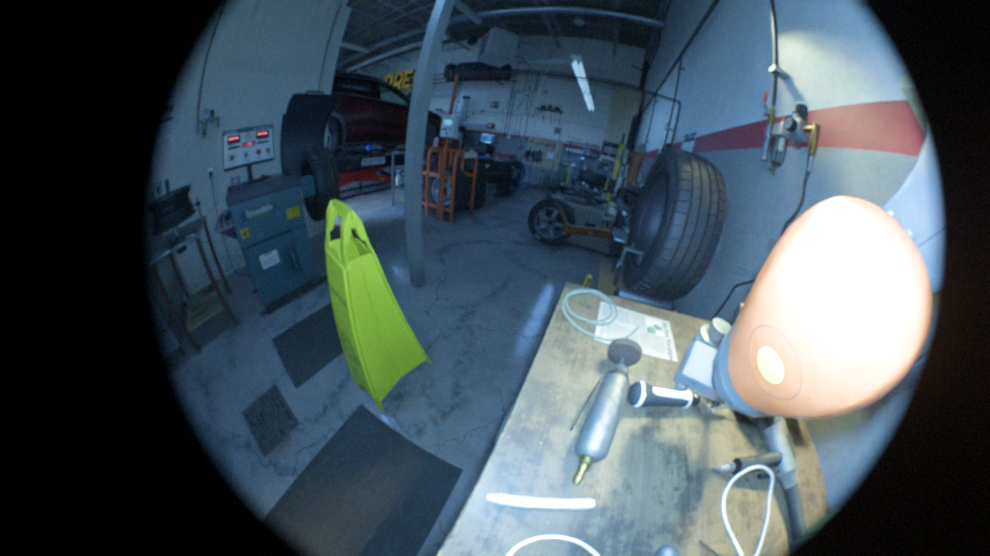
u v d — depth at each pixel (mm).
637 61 4964
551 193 6287
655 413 231
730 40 653
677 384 245
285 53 588
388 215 2697
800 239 55
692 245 533
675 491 116
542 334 1438
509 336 1362
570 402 245
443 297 1553
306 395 500
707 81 1049
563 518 101
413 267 1488
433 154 3194
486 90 6556
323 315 968
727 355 122
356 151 3513
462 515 89
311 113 1149
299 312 884
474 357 1143
